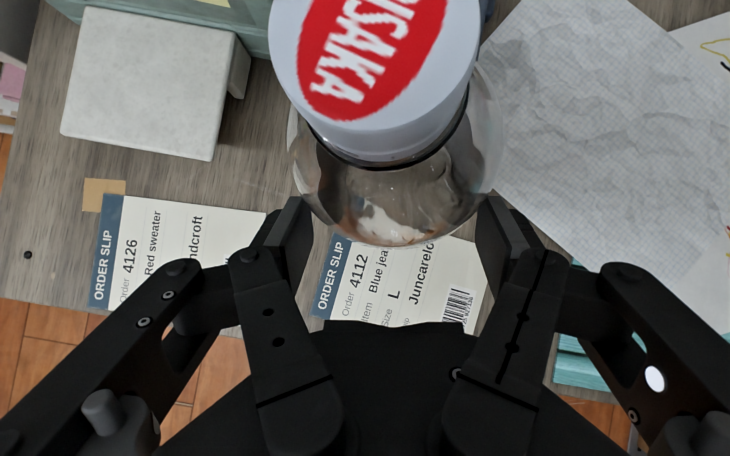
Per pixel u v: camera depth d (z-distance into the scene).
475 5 0.052
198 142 0.287
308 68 0.054
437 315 0.337
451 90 0.052
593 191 0.339
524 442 0.051
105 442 0.068
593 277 0.099
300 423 0.054
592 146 0.339
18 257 0.335
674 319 0.079
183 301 0.094
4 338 1.196
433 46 0.052
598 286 0.094
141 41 0.288
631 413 0.083
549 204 0.340
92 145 0.338
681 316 0.079
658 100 0.341
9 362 1.194
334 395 0.058
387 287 0.337
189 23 0.292
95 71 0.287
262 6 0.250
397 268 0.337
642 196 0.339
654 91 0.341
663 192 0.339
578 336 0.099
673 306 0.082
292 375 0.061
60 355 1.197
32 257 0.335
